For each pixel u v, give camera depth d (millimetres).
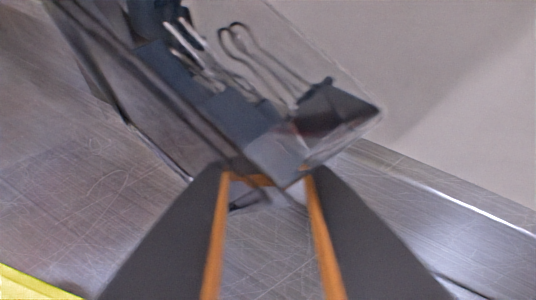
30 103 408
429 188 222
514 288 244
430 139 220
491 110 184
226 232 304
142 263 77
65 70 413
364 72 211
